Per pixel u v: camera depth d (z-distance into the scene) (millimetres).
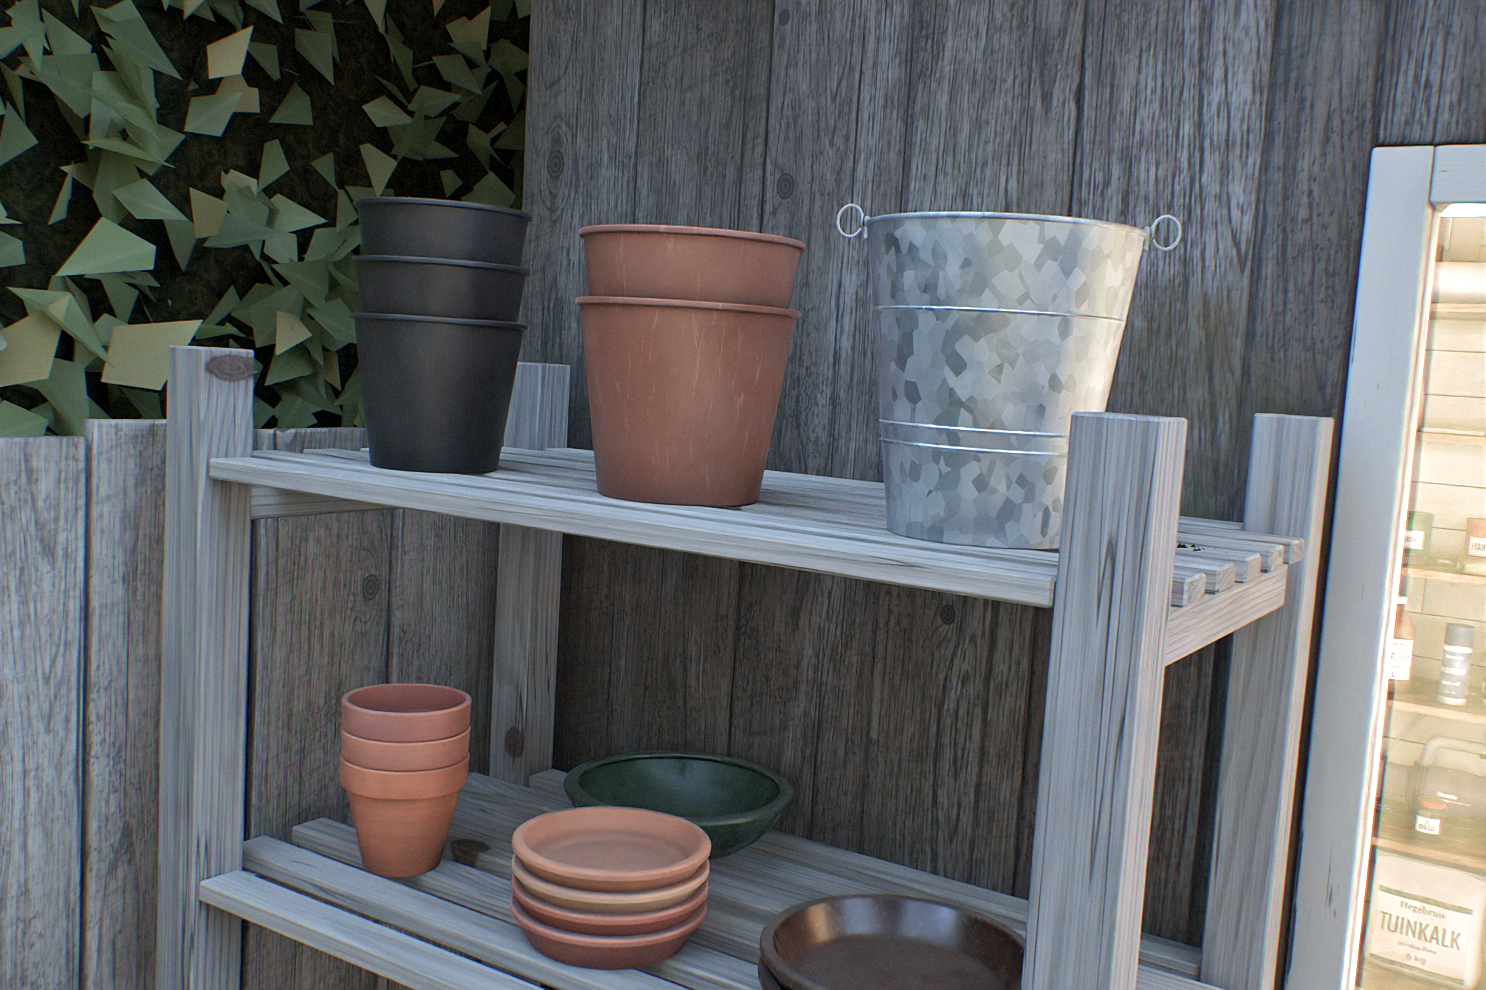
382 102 1649
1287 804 979
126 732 1100
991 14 1121
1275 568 855
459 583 1394
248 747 1213
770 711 1275
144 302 1479
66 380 1271
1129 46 1063
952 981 894
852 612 1224
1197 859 1071
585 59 1352
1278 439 946
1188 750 1066
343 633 1274
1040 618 1127
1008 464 752
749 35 1248
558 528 830
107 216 1343
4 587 1004
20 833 1034
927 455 767
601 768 1222
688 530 778
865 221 811
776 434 1255
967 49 1134
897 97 1174
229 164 1540
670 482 878
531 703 1345
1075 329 742
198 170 1510
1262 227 1019
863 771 1229
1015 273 728
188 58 1476
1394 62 963
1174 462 652
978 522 761
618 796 1217
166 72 1408
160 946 1067
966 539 765
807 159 1223
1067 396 751
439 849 1091
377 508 1169
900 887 1131
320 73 1620
